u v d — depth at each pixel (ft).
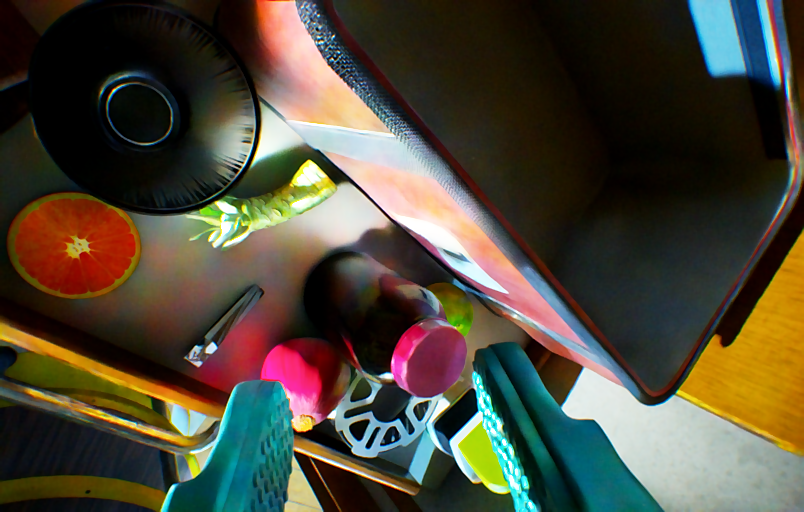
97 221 1.030
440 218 0.939
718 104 1.348
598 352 1.076
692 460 1.494
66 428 2.519
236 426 0.322
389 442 1.589
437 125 1.400
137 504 2.067
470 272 1.211
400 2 1.229
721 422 1.497
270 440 0.326
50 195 0.972
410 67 1.298
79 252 1.029
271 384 0.367
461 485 1.980
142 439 1.257
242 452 0.298
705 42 1.207
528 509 0.282
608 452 0.259
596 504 0.228
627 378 1.176
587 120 1.737
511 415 0.300
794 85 1.195
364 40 1.208
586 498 0.232
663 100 1.457
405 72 1.295
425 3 1.267
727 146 1.464
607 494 0.233
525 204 1.696
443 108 1.394
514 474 0.305
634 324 1.507
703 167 1.585
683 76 1.337
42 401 1.106
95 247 1.041
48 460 2.517
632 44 1.345
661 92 1.434
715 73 1.268
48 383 3.113
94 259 1.048
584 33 1.413
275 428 0.352
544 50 1.535
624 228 1.714
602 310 1.602
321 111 0.843
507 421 0.303
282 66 0.765
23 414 2.392
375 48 1.229
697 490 1.445
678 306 1.448
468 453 1.476
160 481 2.890
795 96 1.216
